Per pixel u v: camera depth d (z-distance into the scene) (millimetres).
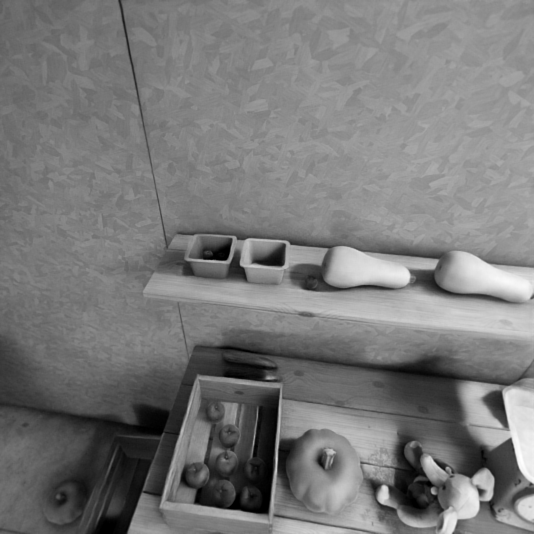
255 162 933
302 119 849
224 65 802
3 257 1300
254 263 994
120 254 1206
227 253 1006
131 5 757
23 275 1345
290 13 725
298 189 963
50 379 1810
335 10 711
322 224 1019
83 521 1455
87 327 1490
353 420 1207
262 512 997
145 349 1527
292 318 1276
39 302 1433
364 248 1049
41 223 1172
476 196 903
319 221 1014
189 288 921
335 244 1055
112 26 786
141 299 1332
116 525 1630
